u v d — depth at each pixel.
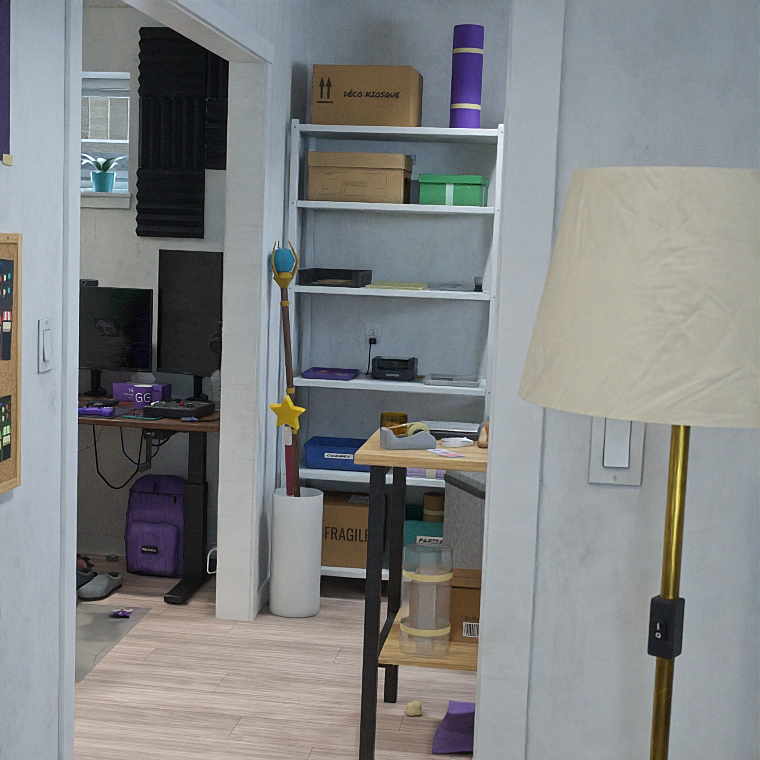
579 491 1.661
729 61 1.576
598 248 1.319
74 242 2.795
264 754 3.551
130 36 5.402
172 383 5.544
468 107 4.963
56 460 2.796
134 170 5.464
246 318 4.644
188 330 5.294
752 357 1.252
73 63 2.734
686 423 1.250
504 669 1.688
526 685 1.686
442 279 5.325
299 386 5.464
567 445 1.657
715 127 1.587
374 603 3.418
